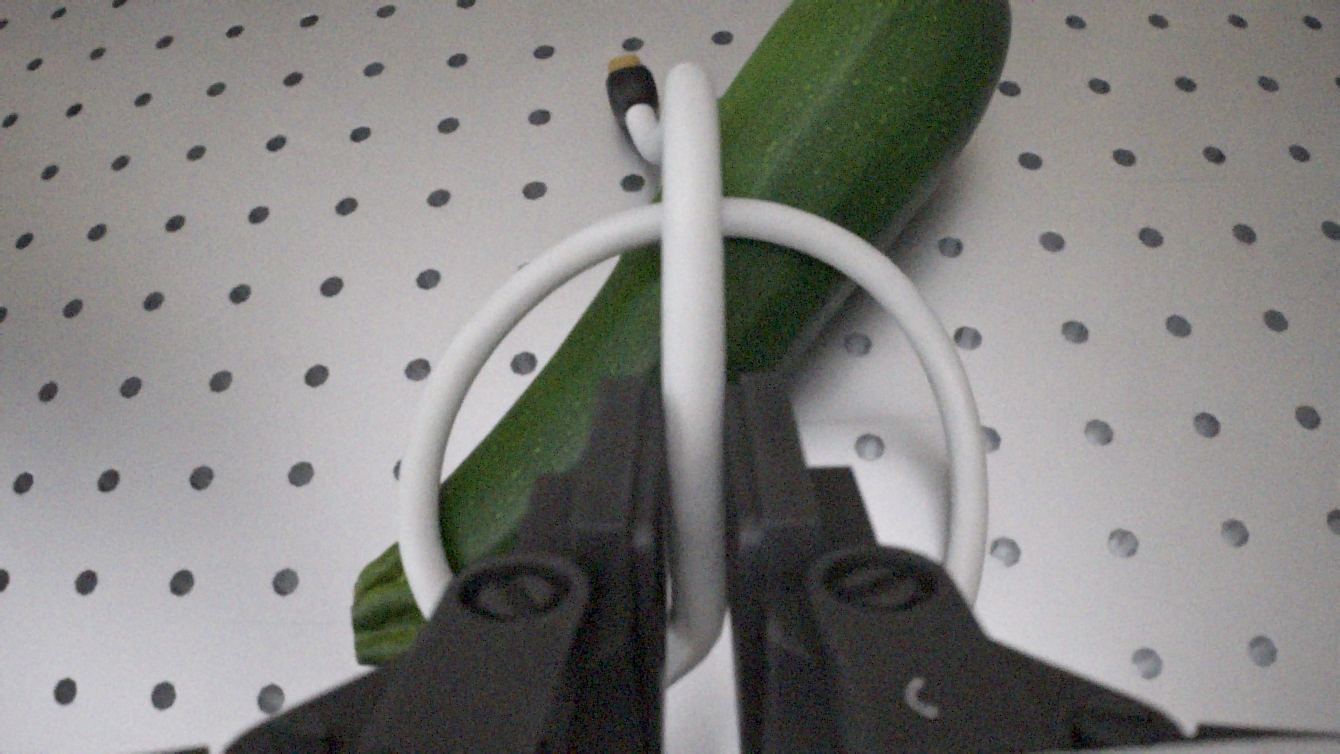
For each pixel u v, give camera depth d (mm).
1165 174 241
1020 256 233
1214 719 178
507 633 76
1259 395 210
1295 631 184
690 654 126
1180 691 182
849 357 224
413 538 169
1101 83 260
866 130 197
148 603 209
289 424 228
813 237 185
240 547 214
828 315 206
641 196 251
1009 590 195
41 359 244
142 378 238
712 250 118
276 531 215
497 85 275
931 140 205
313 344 238
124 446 229
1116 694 70
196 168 271
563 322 235
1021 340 222
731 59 272
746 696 94
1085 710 70
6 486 227
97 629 207
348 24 294
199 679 200
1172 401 211
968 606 77
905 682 69
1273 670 181
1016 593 195
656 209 184
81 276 256
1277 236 230
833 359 224
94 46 304
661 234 185
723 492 120
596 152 259
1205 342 218
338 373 234
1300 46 260
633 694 87
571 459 177
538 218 251
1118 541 205
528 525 104
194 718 196
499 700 68
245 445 227
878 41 200
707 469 116
